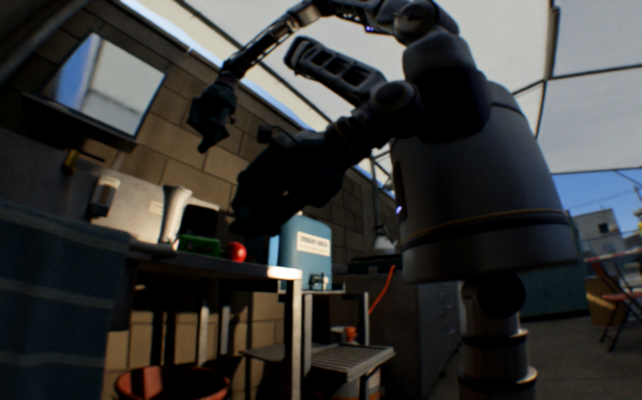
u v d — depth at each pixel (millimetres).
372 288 1378
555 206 320
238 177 442
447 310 1801
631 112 1895
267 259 655
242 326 1167
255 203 448
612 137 2362
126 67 772
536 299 3016
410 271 432
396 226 3483
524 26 1478
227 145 1401
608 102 1933
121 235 266
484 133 381
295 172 373
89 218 611
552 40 1484
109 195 633
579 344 1557
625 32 1210
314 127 2164
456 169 386
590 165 3232
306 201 382
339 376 554
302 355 602
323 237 1029
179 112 1170
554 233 296
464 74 392
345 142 357
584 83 1858
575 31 1402
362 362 628
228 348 1060
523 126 390
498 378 309
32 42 535
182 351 880
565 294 2775
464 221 350
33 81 612
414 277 414
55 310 183
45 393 147
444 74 404
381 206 3171
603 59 1529
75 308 200
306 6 727
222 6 1255
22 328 148
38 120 627
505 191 333
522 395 277
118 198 702
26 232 179
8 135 446
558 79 1899
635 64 1401
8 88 544
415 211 440
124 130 746
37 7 589
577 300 2637
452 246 354
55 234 201
